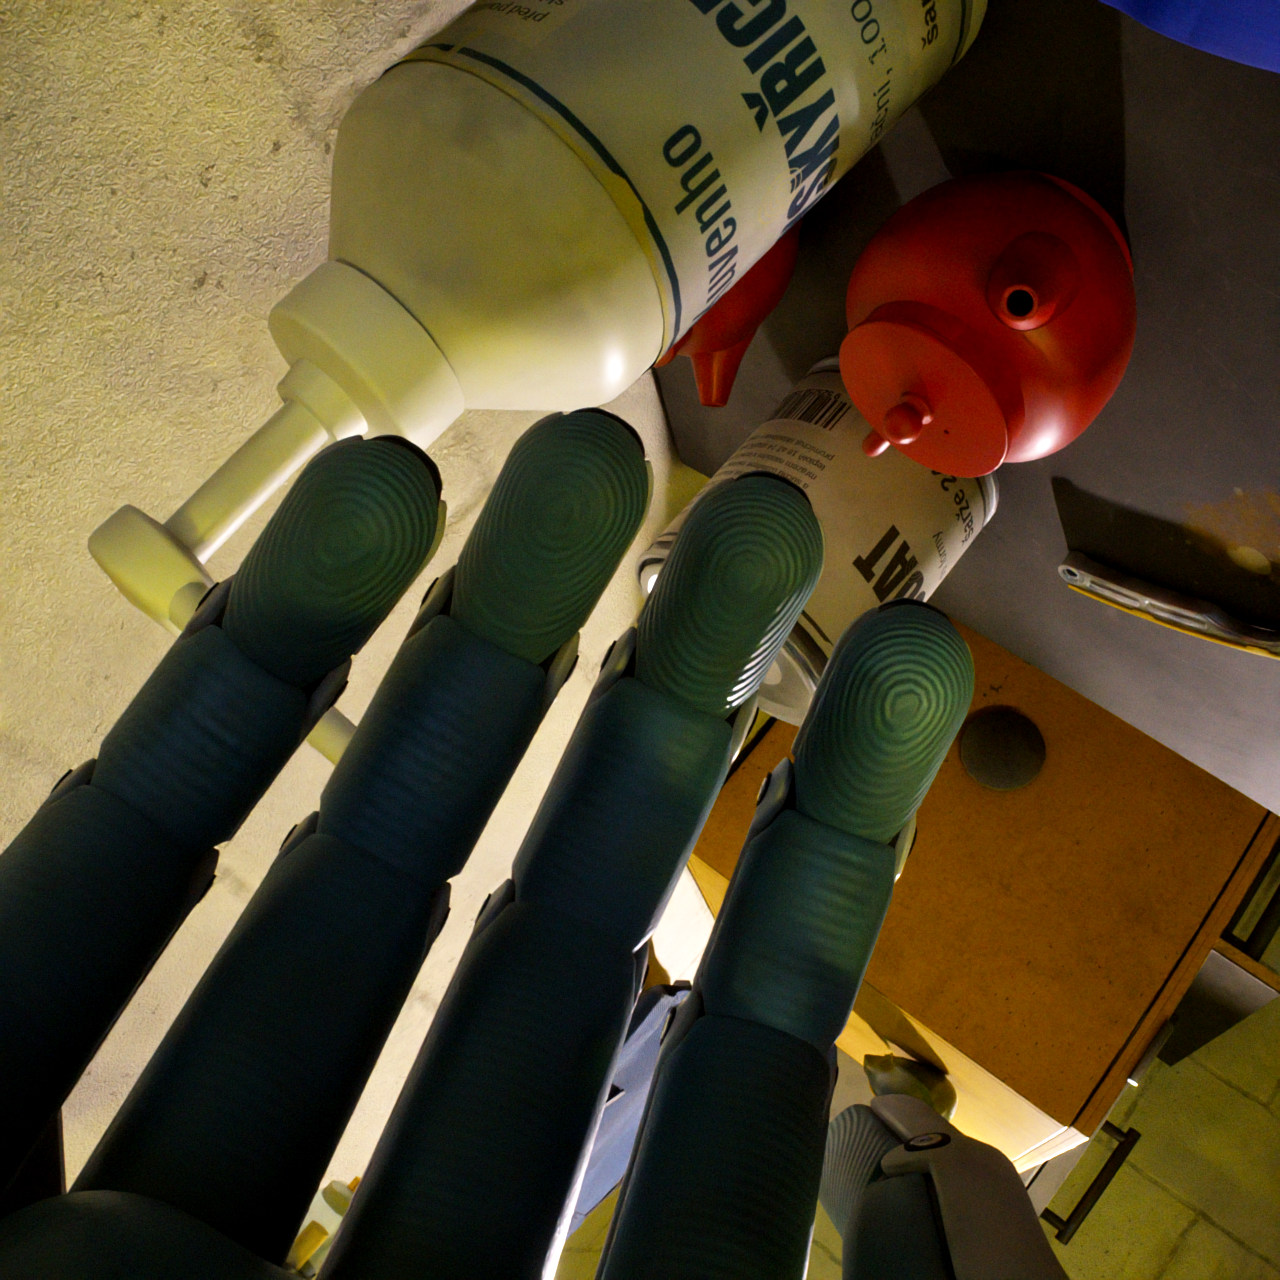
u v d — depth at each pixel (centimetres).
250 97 37.6
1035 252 30.7
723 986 10.6
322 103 40.0
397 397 25.1
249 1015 8.5
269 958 8.9
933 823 102.0
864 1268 7.9
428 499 8.6
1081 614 53.0
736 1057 10.0
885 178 39.7
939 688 10.0
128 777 8.7
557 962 10.3
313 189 41.9
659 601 10.9
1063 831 99.0
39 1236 5.8
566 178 23.5
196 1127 7.6
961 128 35.4
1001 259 31.0
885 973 96.5
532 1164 8.8
